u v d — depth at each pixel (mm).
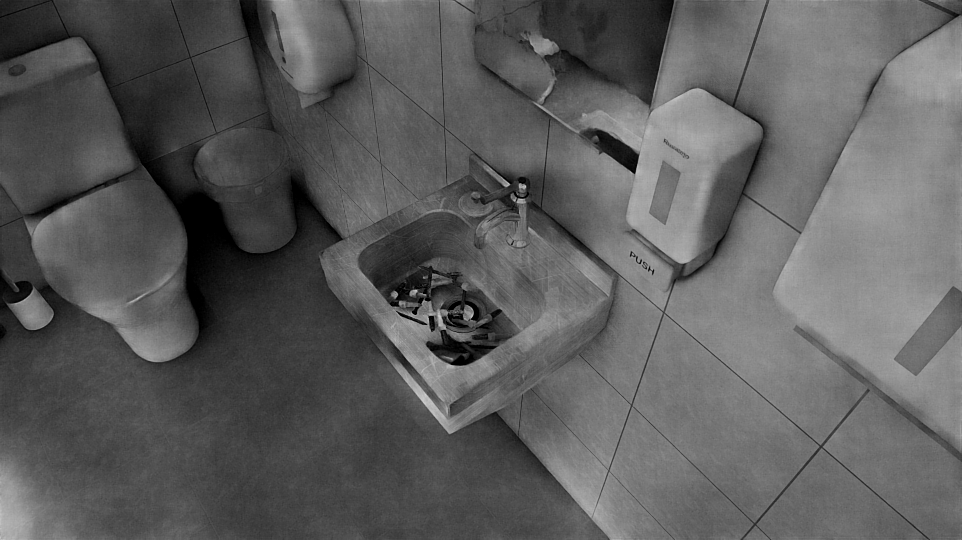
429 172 1580
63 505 1803
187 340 2101
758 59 744
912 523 878
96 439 1931
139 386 2046
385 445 1927
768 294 901
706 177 763
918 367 606
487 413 1235
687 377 1140
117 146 1965
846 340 661
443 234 1368
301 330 2183
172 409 1996
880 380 652
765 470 1085
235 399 2020
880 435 855
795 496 1053
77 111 1828
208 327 2189
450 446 1925
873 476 897
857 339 649
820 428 938
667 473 1349
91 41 1911
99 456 1897
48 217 1871
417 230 1333
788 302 700
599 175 1074
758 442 1066
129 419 1974
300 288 2294
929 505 840
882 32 622
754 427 1057
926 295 567
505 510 1806
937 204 523
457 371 1092
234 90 2298
